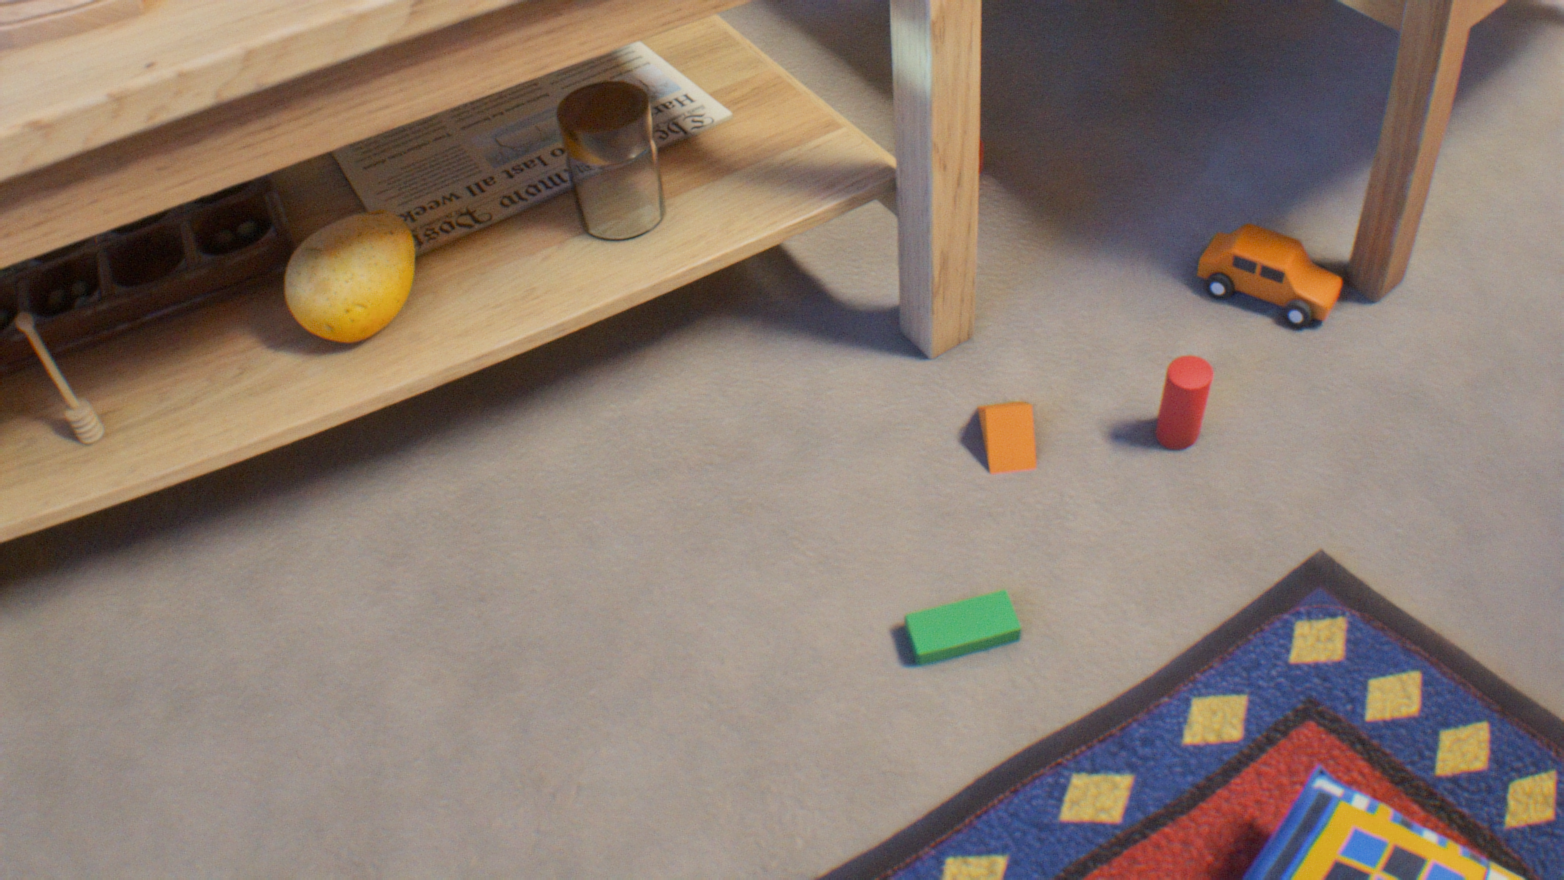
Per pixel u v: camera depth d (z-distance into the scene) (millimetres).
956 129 825
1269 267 901
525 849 568
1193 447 807
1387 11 832
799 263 1035
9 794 551
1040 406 863
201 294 794
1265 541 721
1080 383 879
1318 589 667
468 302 798
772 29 1392
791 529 784
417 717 652
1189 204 1051
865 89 1268
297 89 581
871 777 606
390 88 609
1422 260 940
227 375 738
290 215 895
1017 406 824
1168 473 789
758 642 702
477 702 664
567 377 931
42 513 619
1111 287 969
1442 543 684
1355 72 1206
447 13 587
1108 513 766
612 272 819
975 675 664
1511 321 855
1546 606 613
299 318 733
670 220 865
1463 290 899
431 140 968
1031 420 821
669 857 564
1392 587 664
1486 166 1037
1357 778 539
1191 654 643
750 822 584
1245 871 503
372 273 744
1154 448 812
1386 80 1186
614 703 664
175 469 662
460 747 633
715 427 875
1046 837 546
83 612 705
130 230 868
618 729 647
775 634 707
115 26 564
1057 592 713
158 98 521
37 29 552
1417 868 403
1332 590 664
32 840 523
